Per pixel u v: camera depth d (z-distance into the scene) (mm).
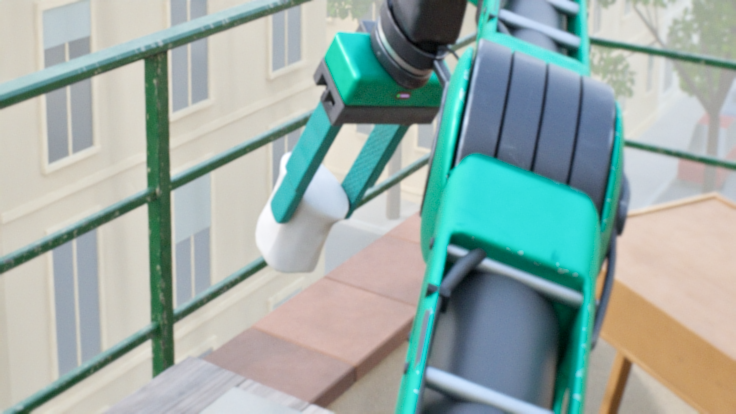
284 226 1156
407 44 1024
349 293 2297
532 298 568
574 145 603
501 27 731
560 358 593
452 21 1034
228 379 1545
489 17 741
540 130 605
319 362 2048
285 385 1978
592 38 2513
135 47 1637
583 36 749
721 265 1712
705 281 1664
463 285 580
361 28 1090
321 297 2283
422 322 545
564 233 575
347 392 2067
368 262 2427
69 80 1527
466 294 574
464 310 568
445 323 575
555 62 695
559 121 605
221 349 2096
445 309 556
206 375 1556
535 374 547
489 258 574
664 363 1580
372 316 2205
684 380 1541
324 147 1088
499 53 632
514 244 568
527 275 571
